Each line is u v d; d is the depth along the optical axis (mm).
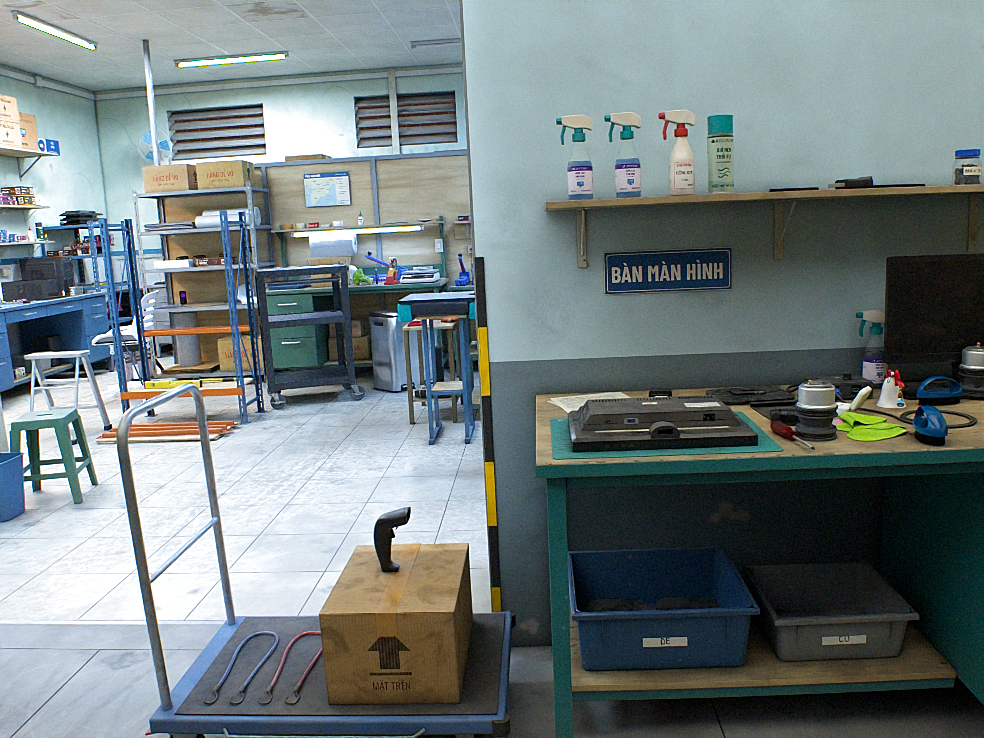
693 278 2256
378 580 2039
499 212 2254
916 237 2208
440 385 5057
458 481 4169
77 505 4044
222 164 7039
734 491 2364
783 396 2106
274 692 1973
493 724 1829
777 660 2006
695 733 2006
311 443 5079
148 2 6169
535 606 2460
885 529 2313
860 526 2365
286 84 9361
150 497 4129
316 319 6122
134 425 5587
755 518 2376
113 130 9567
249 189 6987
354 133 9439
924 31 2110
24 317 6937
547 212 2248
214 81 9408
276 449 4973
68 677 2394
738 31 2136
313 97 9387
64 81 8820
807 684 1927
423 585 1997
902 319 2053
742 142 2187
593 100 2188
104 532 3641
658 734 2012
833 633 1966
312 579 3049
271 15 6797
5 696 2293
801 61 2141
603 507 2393
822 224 2215
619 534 2405
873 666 1947
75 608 2867
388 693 1897
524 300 2295
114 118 9541
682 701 2148
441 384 5088
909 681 1913
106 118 9545
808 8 2116
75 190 9068
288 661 2119
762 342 2282
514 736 2037
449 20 7316
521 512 2408
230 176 7058
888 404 1965
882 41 2120
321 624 1874
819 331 2268
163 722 1877
